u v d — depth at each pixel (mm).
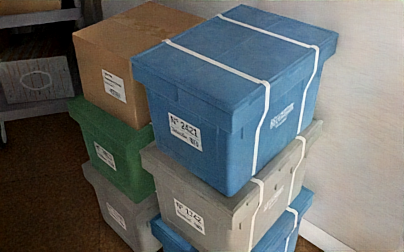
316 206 1226
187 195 899
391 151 978
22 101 1750
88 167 1283
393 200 1025
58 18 1524
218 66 817
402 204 1011
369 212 1093
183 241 1041
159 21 1123
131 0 1414
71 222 1410
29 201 1500
